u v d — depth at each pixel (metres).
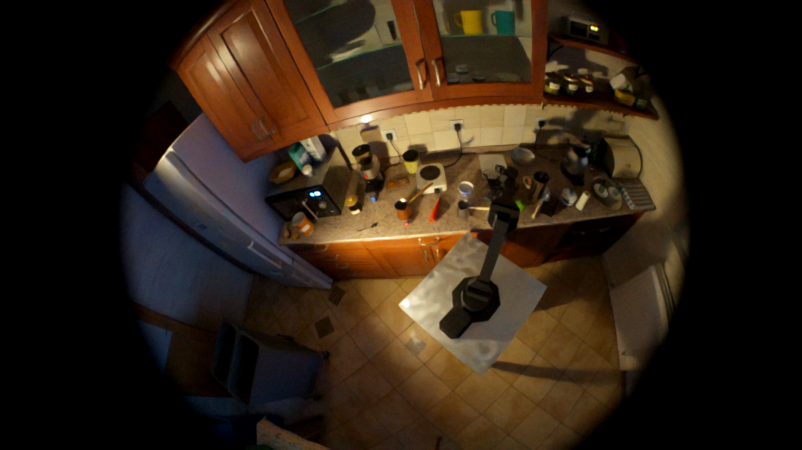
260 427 0.683
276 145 0.935
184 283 1.294
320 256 1.484
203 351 1.191
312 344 1.704
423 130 1.219
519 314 0.735
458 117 1.120
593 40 0.444
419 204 1.191
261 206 1.203
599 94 0.717
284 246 1.401
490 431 0.964
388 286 1.899
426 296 0.884
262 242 1.188
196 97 0.587
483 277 0.678
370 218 1.217
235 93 0.641
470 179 1.208
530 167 1.155
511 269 0.851
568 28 0.448
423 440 1.036
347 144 1.325
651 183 0.741
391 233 1.127
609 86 0.677
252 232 1.109
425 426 1.114
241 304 2.027
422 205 1.182
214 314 1.585
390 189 1.308
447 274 0.918
